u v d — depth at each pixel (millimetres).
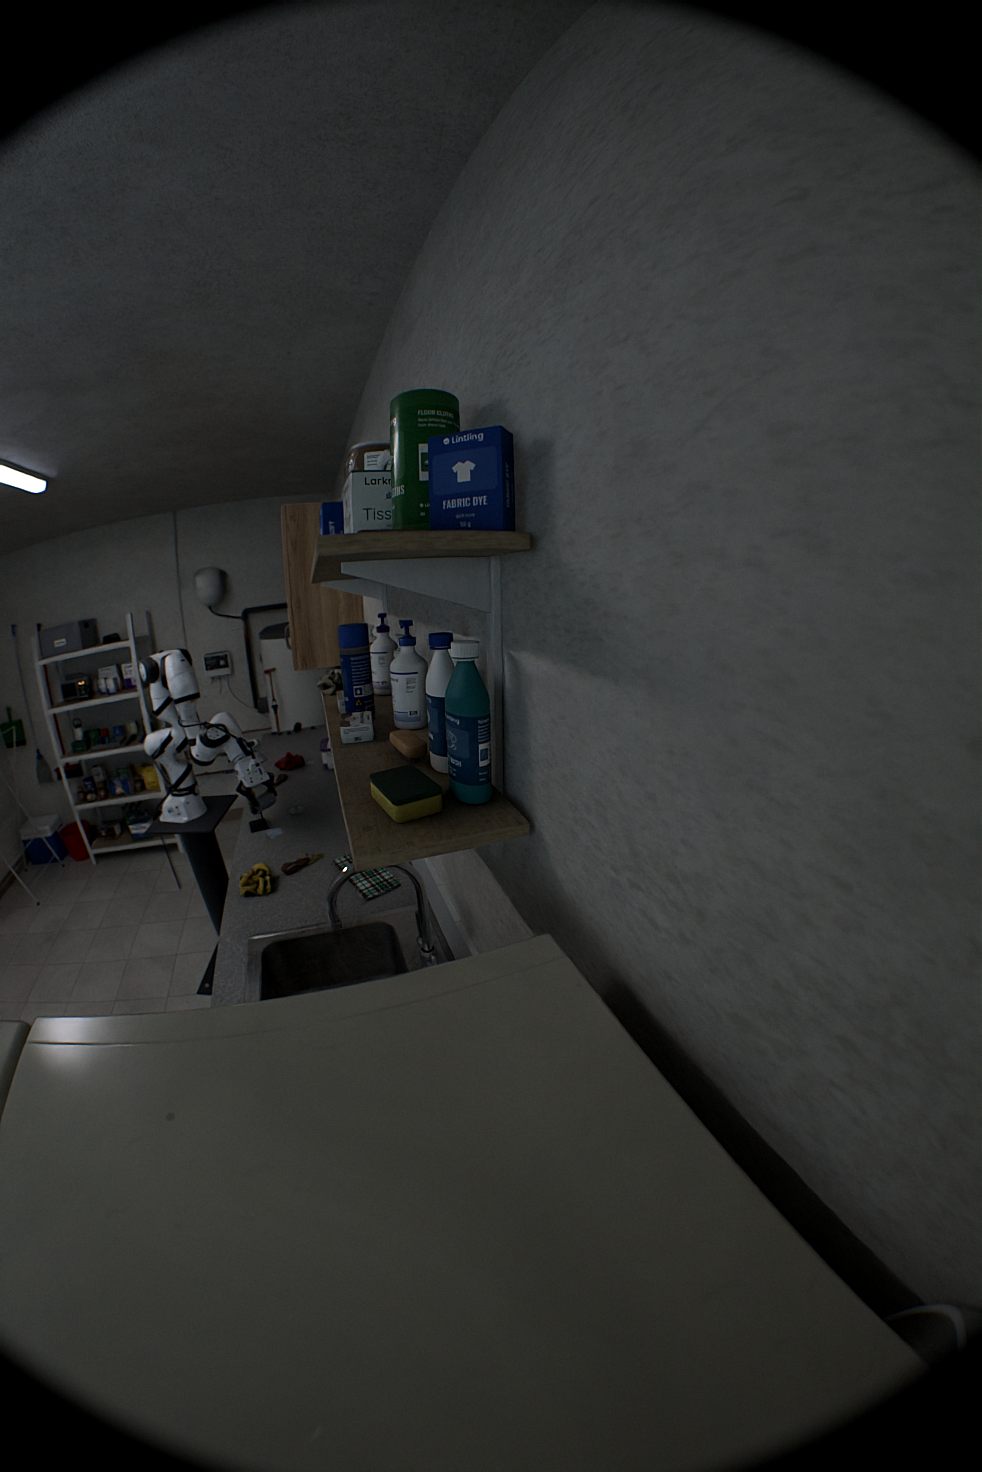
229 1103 239
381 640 1111
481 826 530
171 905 2481
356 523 593
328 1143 223
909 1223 84
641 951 371
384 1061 292
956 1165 78
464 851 883
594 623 378
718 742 269
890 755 159
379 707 1043
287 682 2889
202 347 824
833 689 186
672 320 206
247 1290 112
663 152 122
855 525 154
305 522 1664
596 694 393
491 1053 300
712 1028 285
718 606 250
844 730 183
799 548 187
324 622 1828
